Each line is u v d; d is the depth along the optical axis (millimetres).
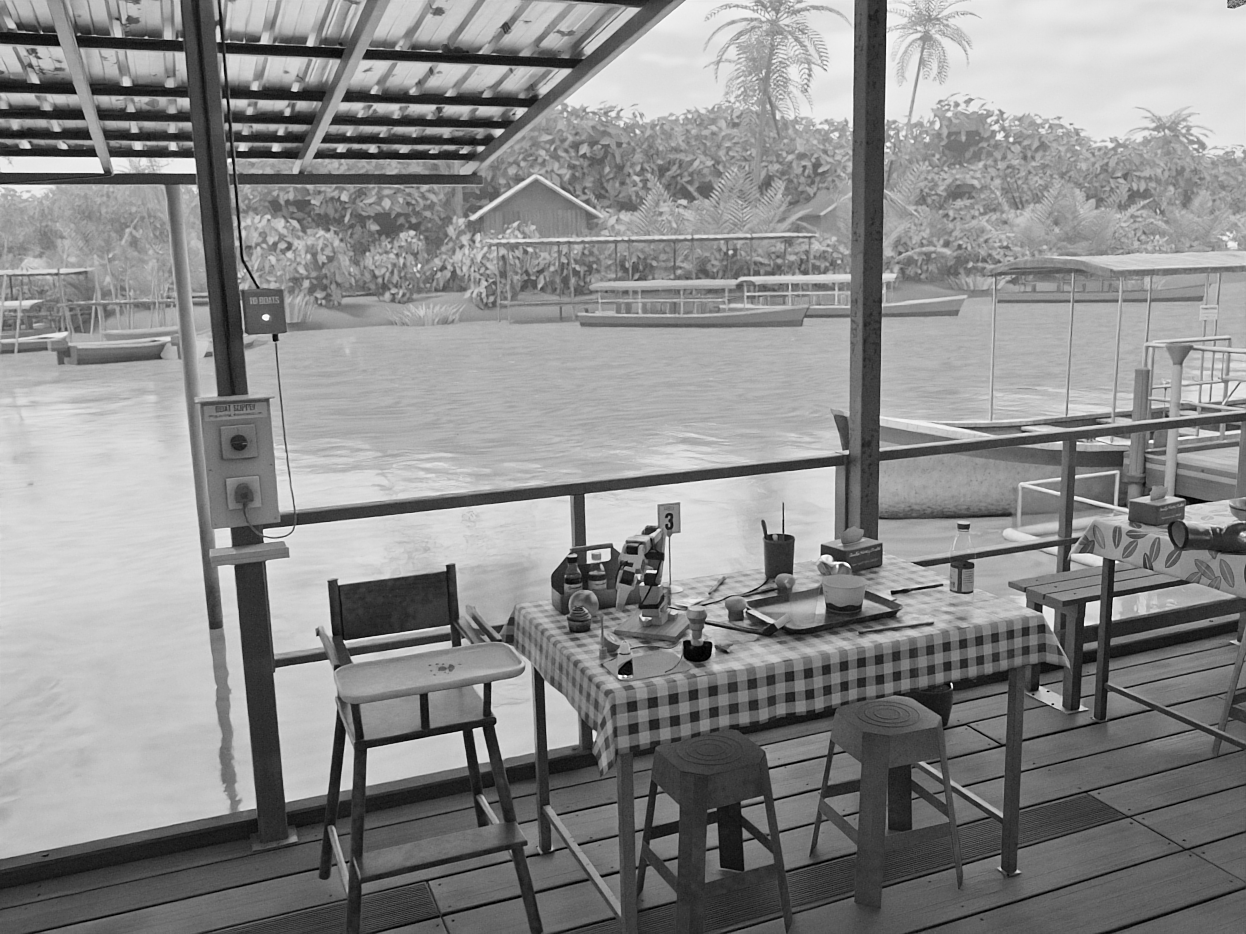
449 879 3008
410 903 2900
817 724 3939
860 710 2953
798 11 48506
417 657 2592
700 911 2622
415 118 5985
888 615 2810
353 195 46634
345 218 46516
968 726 3900
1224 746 3682
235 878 3041
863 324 3704
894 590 3008
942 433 8726
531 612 2942
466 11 4454
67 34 3936
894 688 2657
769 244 48165
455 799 3455
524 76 5343
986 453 8807
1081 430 4275
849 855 3083
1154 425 4418
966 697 4145
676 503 3065
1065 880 2922
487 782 3534
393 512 3290
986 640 2749
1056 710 4003
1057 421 10644
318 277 42350
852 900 2857
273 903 2918
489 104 5642
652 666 2514
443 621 2917
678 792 2640
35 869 3052
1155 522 3664
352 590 2820
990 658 2757
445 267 49237
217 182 2873
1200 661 4440
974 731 3851
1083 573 4183
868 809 2820
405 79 5255
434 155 6867
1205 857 3016
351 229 49832
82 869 3100
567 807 3387
